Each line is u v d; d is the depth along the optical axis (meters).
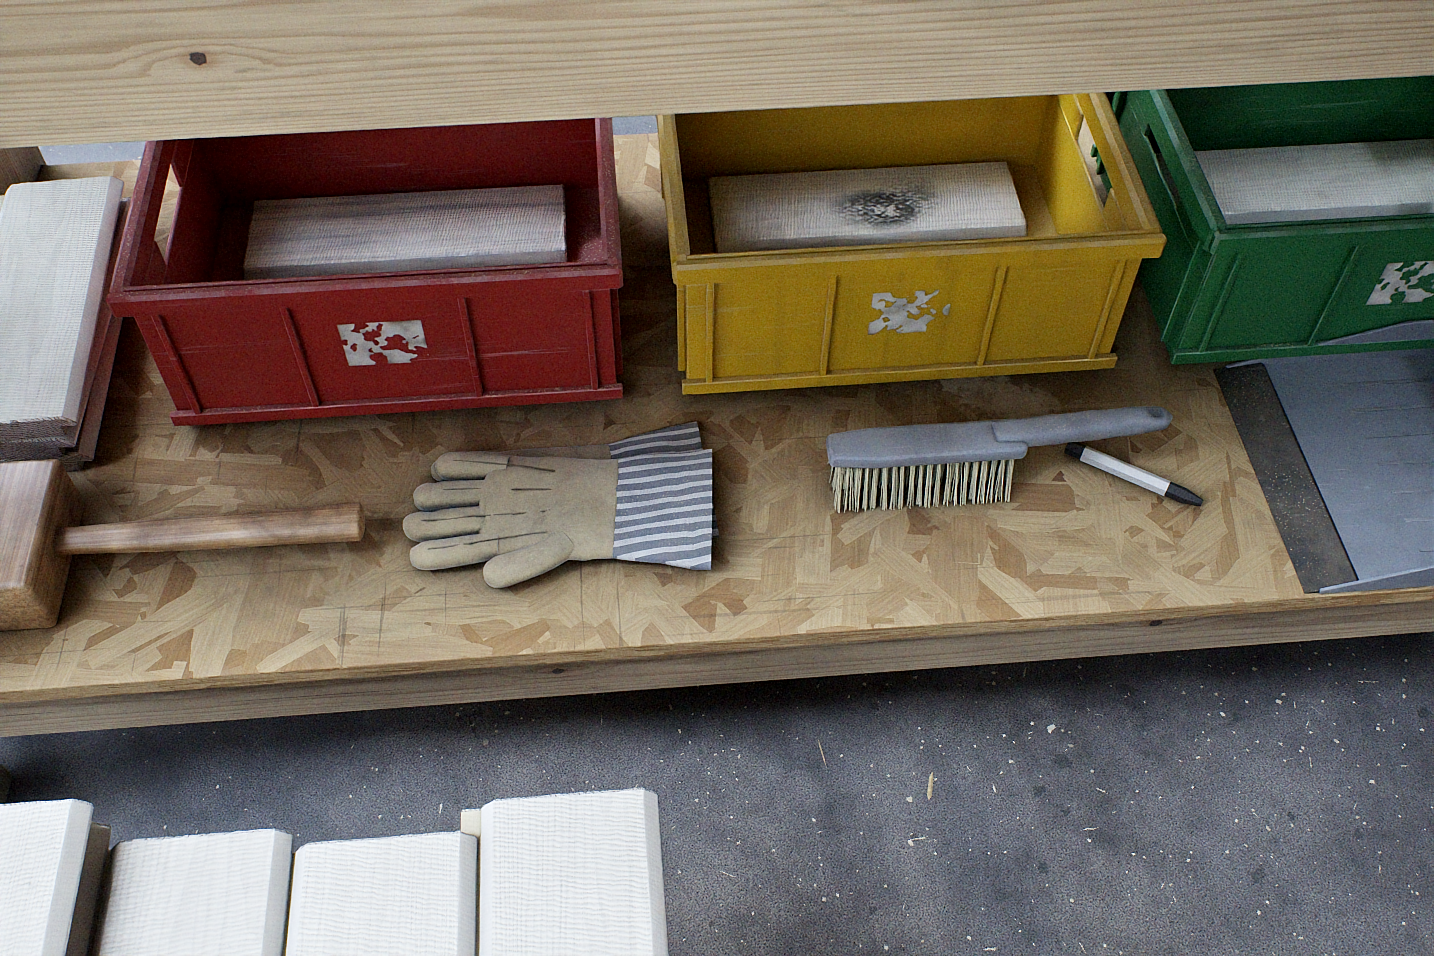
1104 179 1.408
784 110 1.342
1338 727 1.316
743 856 1.236
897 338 1.206
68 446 1.161
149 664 1.077
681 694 1.334
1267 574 1.133
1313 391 1.247
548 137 1.344
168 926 0.809
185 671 1.074
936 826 1.254
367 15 0.620
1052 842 1.245
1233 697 1.335
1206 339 1.232
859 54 0.659
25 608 1.070
